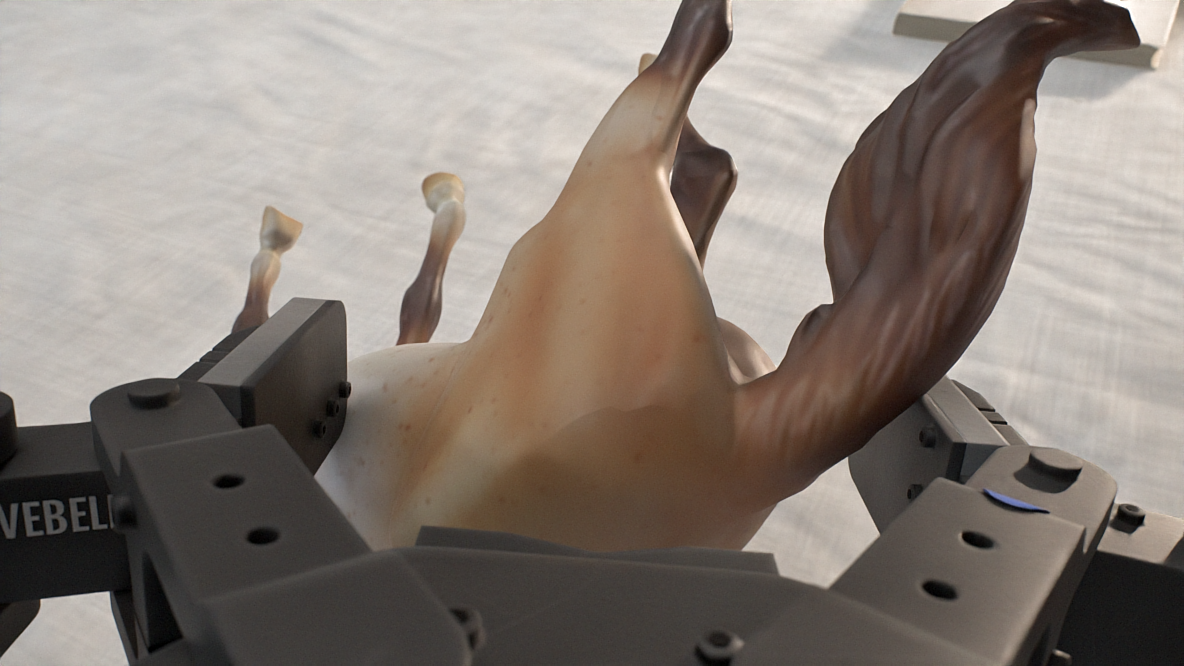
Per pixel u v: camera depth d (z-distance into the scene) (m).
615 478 0.113
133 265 0.434
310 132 0.530
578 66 0.575
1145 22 0.527
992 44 0.130
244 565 0.062
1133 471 0.294
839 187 0.134
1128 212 0.407
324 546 0.065
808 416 0.113
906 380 0.112
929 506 0.077
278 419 0.114
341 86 0.578
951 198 0.118
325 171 0.492
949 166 0.120
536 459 0.114
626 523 0.116
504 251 0.420
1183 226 0.395
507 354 0.124
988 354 0.342
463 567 0.074
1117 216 0.405
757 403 0.115
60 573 0.094
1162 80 0.502
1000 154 0.119
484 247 0.423
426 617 0.054
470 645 0.065
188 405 0.096
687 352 0.113
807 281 0.385
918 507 0.076
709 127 0.498
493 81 0.567
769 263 0.397
